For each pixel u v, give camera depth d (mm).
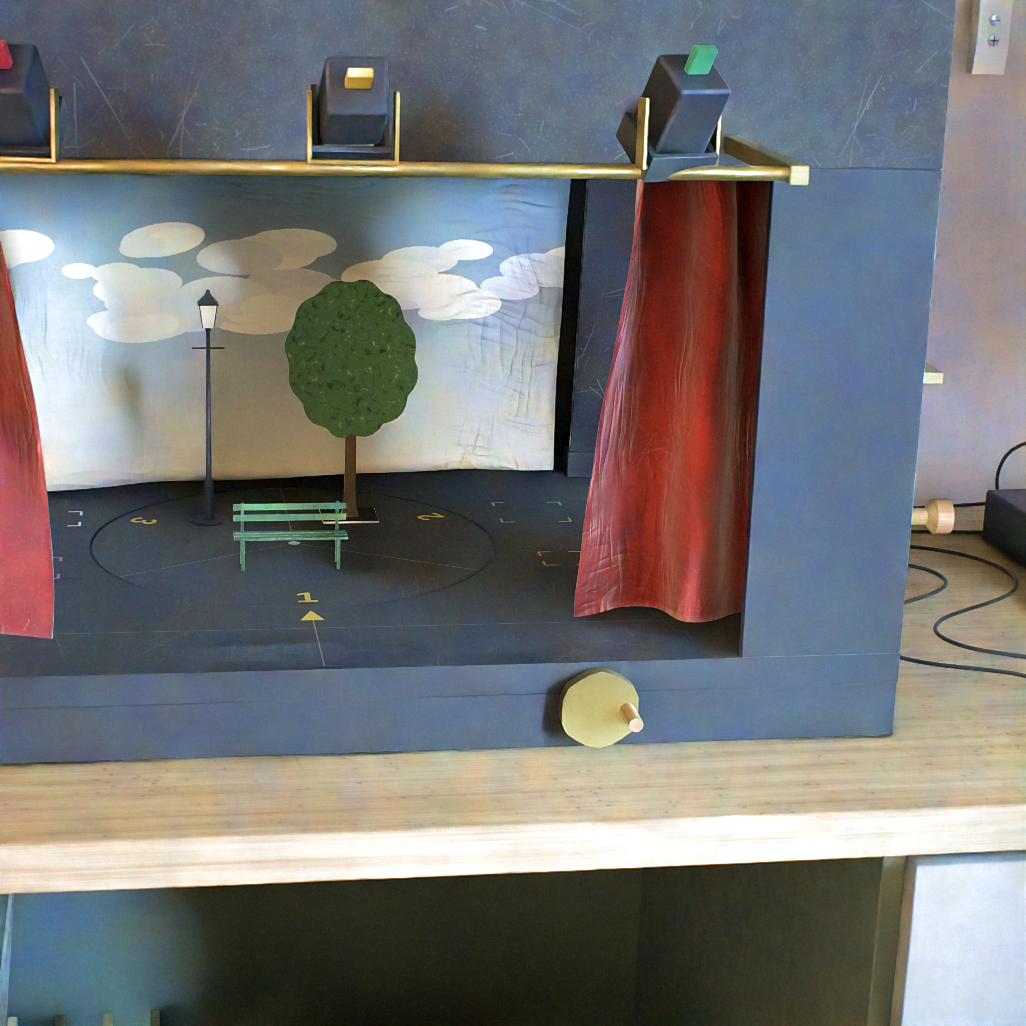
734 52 961
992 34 1402
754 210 1072
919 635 1223
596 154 964
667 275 1063
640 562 1082
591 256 1304
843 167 984
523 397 1301
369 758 1026
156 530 1214
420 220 1262
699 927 1359
